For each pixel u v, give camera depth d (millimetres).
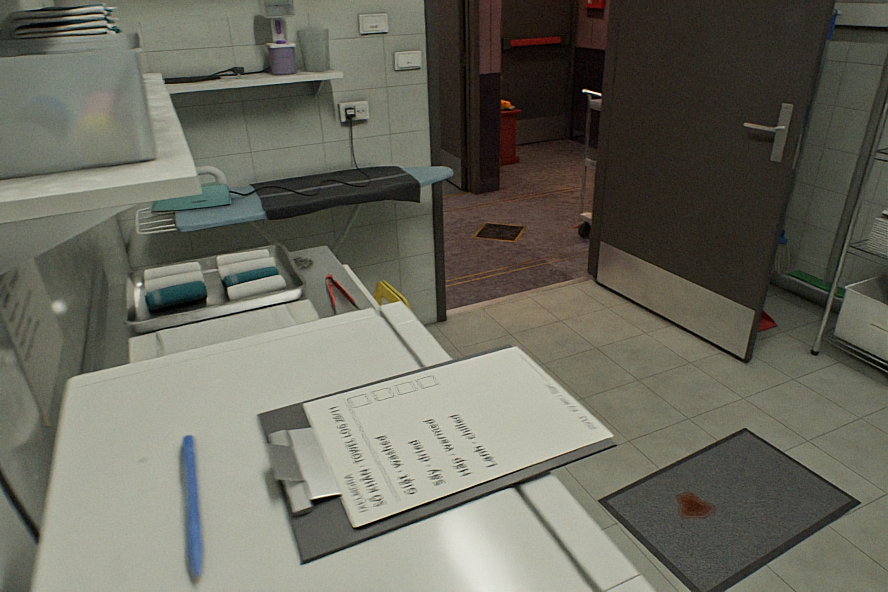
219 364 592
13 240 656
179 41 2225
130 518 422
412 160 2795
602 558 384
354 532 402
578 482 2168
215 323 1379
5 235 651
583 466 2238
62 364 1022
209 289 1585
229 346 621
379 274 2963
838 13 2786
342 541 396
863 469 2182
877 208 2881
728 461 2230
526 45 6067
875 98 2688
